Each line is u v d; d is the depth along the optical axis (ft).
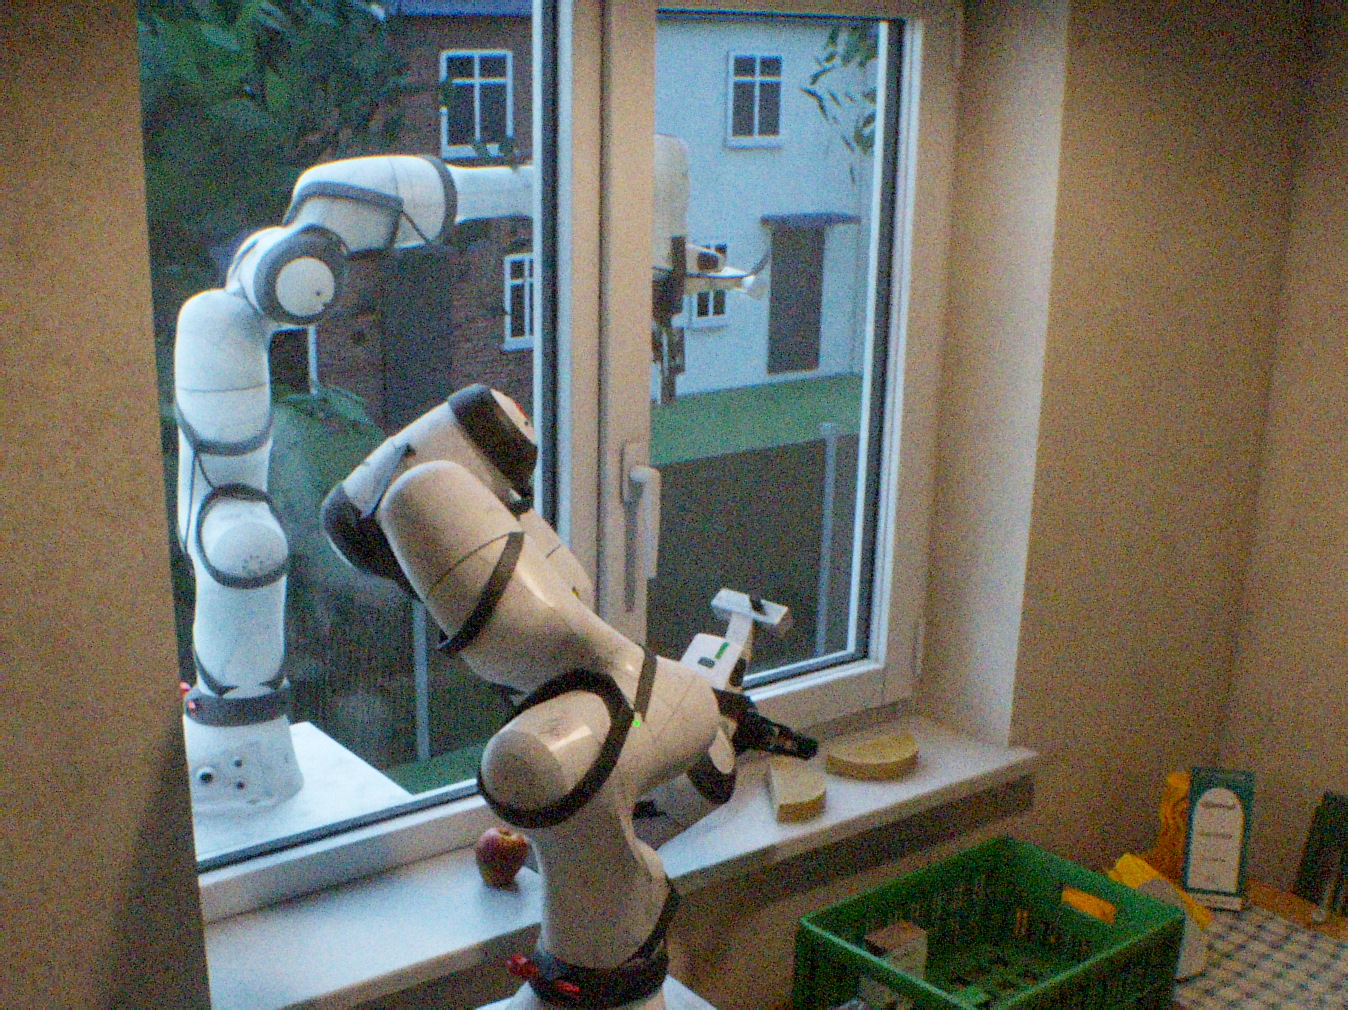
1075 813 8.547
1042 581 7.763
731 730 6.180
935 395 7.751
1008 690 7.930
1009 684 7.916
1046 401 7.363
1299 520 8.424
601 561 6.914
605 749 4.772
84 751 5.294
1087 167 7.019
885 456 7.720
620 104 6.160
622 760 4.851
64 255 4.706
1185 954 7.651
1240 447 8.357
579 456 6.711
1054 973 7.647
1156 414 7.858
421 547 5.026
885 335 7.504
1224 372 8.071
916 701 8.396
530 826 4.798
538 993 5.237
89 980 5.583
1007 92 7.012
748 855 7.032
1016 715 7.983
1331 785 8.665
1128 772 8.710
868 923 7.295
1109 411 7.643
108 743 5.334
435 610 5.083
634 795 4.949
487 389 5.334
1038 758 7.977
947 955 7.732
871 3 6.661
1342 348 7.966
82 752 5.291
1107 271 7.316
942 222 7.308
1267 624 8.740
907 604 8.009
